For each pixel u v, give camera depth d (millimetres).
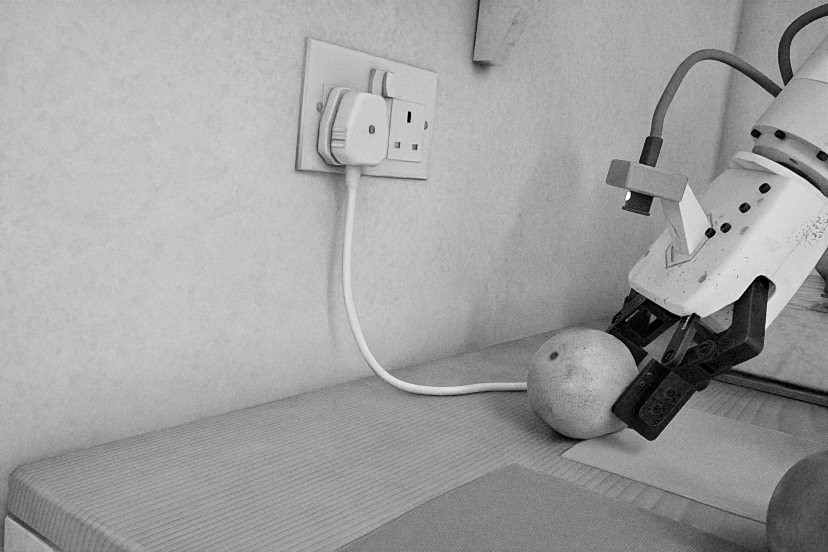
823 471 298
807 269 423
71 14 372
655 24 962
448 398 532
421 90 594
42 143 372
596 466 432
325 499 357
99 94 391
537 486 396
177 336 456
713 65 1175
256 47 466
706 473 440
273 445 415
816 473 300
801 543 291
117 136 402
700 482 425
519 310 801
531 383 470
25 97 361
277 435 430
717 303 419
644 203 449
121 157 406
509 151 728
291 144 502
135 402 440
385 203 592
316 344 556
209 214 459
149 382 445
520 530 346
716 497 406
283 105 491
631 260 1037
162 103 421
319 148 511
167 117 425
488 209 716
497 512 361
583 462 436
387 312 618
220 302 477
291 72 492
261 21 465
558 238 846
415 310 649
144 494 343
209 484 360
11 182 363
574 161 845
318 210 533
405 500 365
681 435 503
